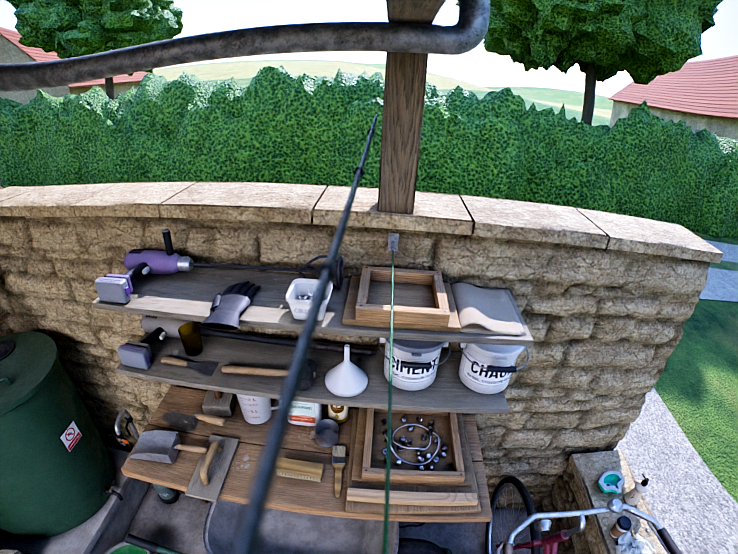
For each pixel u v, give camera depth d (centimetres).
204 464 118.2
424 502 116.2
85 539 137.2
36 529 129.8
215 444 126.6
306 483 124.4
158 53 85.7
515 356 116.8
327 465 132.0
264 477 15.5
